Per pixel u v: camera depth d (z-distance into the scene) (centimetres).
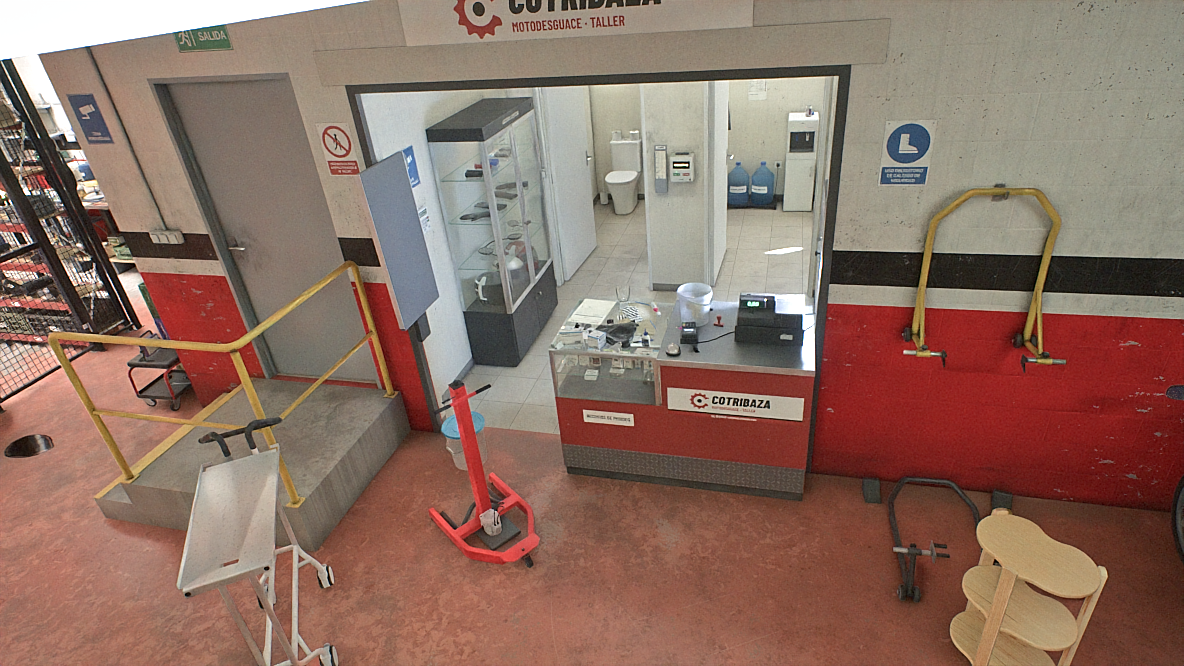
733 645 312.7
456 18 323.6
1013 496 378.4
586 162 688.3
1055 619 271.2
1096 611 313.5
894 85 291.1
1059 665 281.8
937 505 377.0
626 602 337.6
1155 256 299.2
